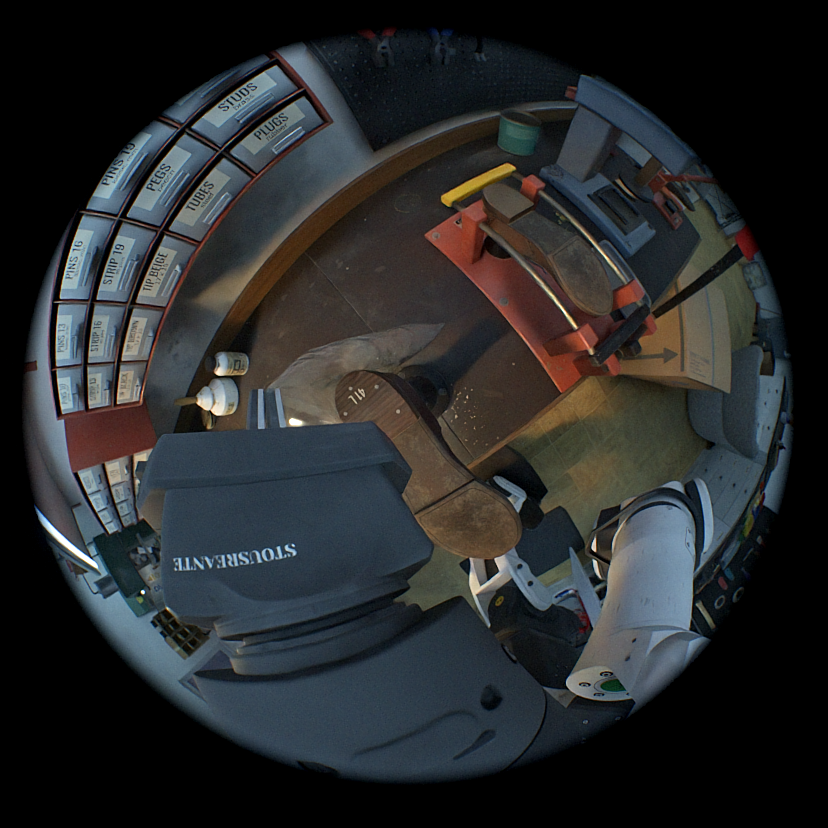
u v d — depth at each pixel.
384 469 0.089
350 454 0.081
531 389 0.412
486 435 0.442
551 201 0.223
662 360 0.642
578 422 1.169
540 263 0.279
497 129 0.287
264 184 0.241
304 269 0.476
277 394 0.123
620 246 0.294
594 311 0.242
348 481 0.073
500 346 0.414
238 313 0.483
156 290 0.162
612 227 0.278
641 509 0.106
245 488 0.056
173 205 0.094
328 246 0.456
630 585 0.057
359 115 0.174
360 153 0.287
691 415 0.833
